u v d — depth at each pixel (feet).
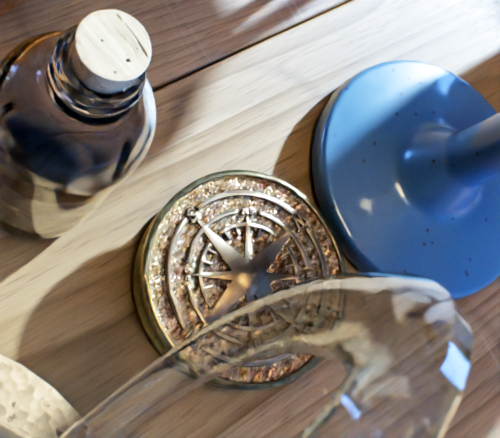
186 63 0.902
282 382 0.798
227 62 0.925
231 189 0.828
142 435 0.784
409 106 0.970
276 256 0.832
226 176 0.829
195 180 0.811
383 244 0.914
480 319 0.990
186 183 0.867
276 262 0.830
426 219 0.935
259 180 0.845
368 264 0.908
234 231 0.818
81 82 0.521
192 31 0.915
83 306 0.789
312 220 0.860
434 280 0.934
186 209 0.802
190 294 0.779
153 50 0.889
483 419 0.956
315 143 0.931
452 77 1.023
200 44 0.916
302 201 0.860
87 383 0.773
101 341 0.789
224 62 0.923
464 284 0.952
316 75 0.974
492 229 0.982
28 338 0.760
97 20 0.505
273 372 0.799
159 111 0.874
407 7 1.062
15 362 0.735
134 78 0.508
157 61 0.887
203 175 0.878
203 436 0.809
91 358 0.781
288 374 0.805
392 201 0.924
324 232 0.863
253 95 0.929
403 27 1.050
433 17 1.077
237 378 0.781
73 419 0.740
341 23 1.009
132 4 0.891
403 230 0.924
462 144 0.873
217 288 0.795
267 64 0.948
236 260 0.809
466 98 1.021
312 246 0.853
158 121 0.871
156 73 0.883
